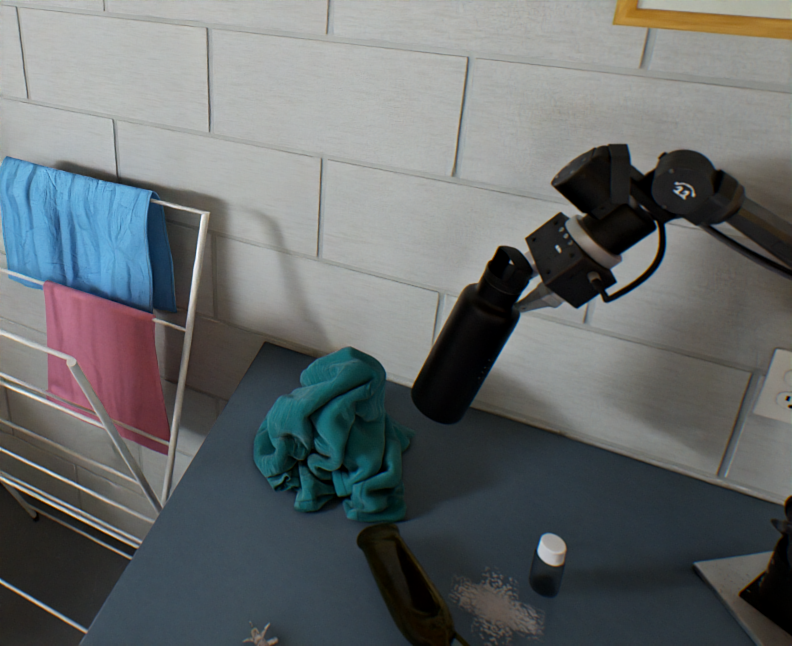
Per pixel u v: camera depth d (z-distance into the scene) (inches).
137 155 58.09
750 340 40.97
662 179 33.19
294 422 46.01
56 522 81.09
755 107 36.90
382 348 53.32
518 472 46.30
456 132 44.85
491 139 43.96
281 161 51.74
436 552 42.05
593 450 47.36
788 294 39.22
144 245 55.11
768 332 40.37
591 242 35.48
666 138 39.36
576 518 43.32
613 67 39.50
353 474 45.37
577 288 35.85
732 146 38.00
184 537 43.88
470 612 39.02
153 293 59.18
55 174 58.03
